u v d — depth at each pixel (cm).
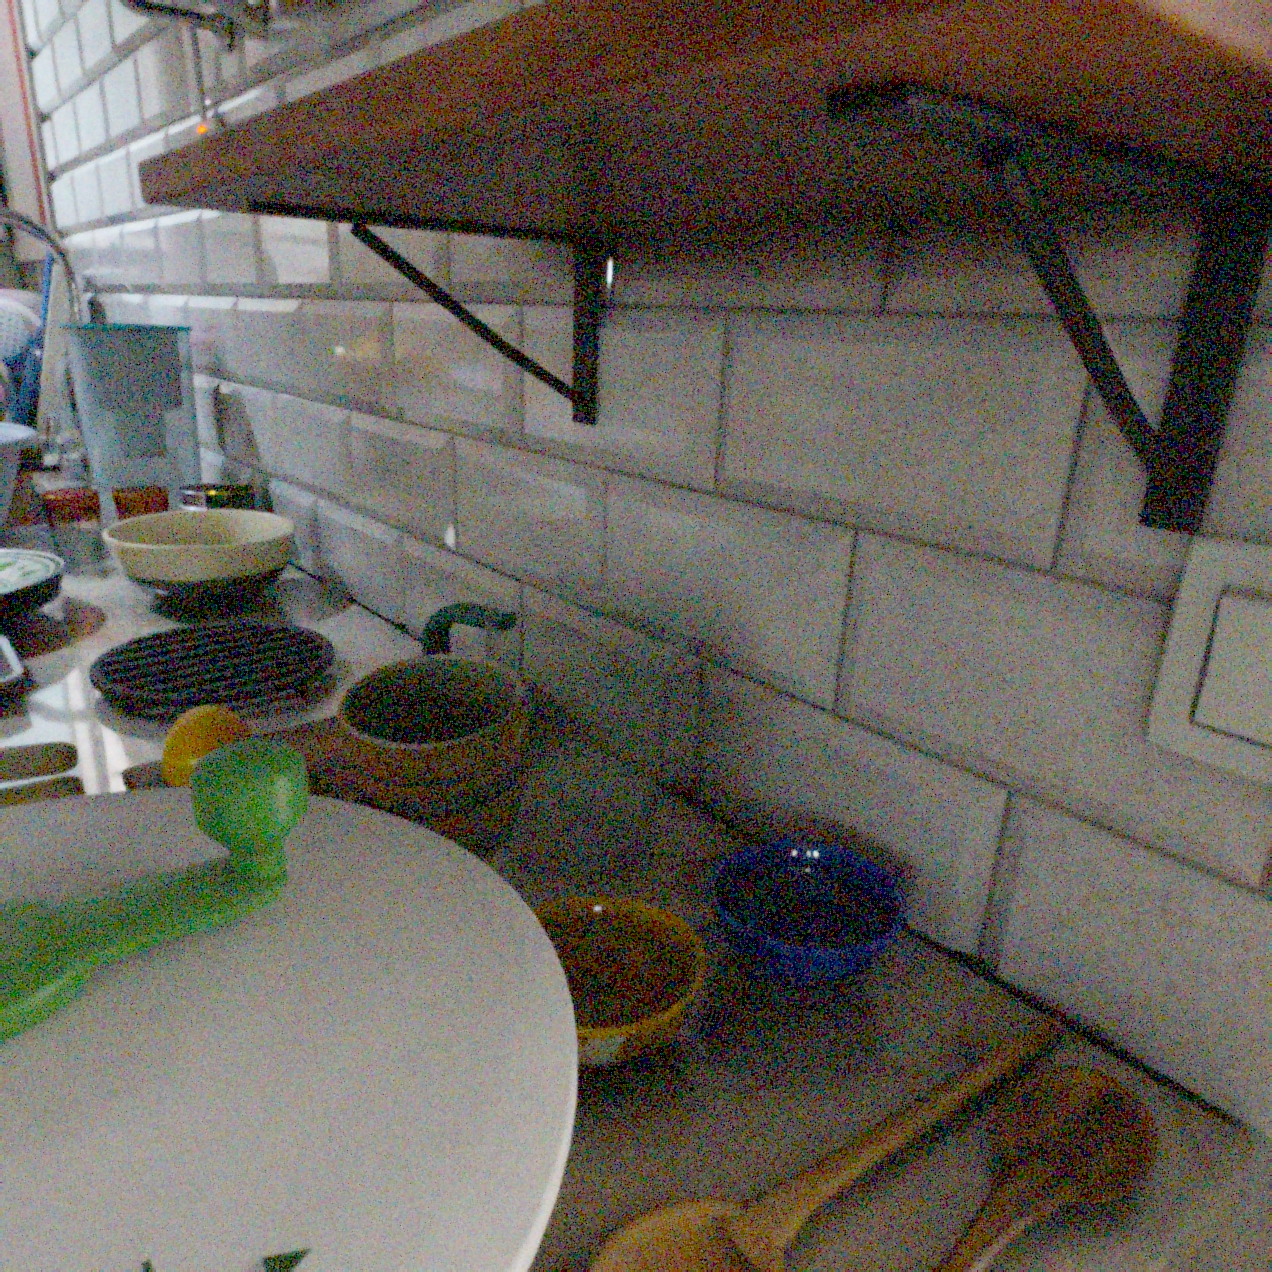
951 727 43.1
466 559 77.6
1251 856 34.6
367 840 26.9
